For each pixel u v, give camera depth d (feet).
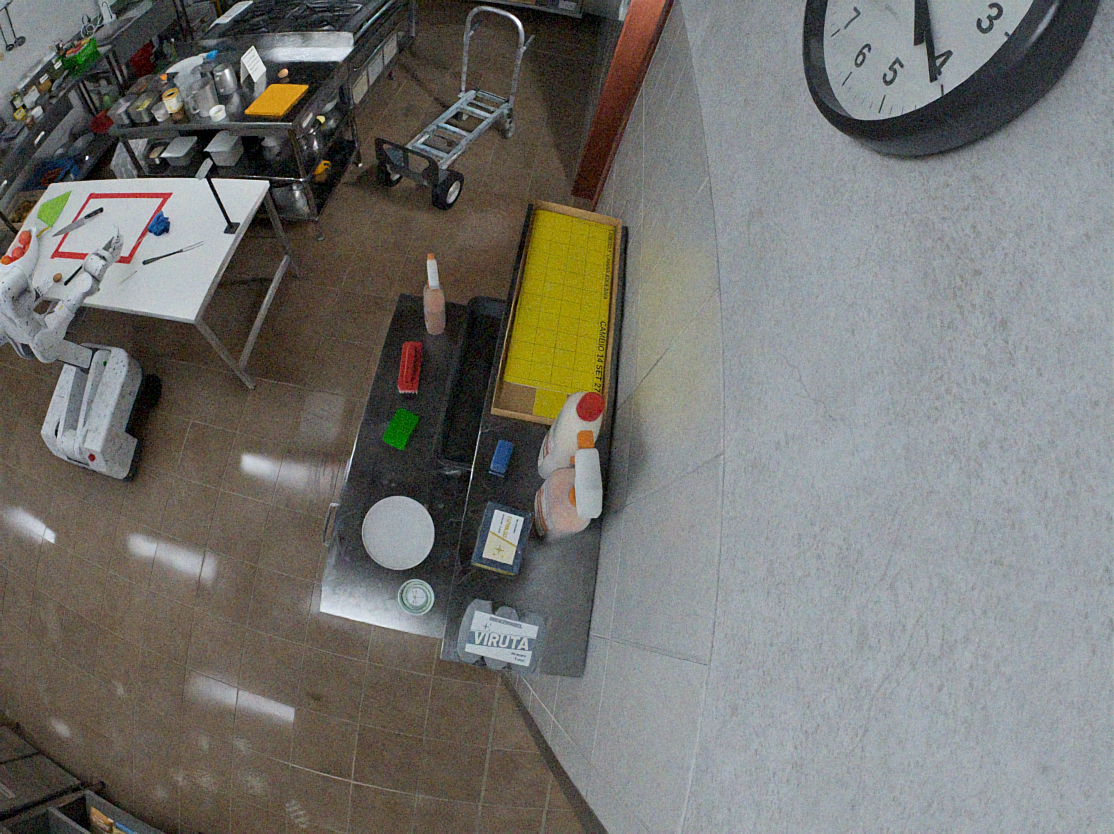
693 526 1.602
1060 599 0.356
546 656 2.454
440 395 4.673
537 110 10.821
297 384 7.418
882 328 0.855
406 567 4.006
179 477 6.495
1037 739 0.304
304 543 6.601
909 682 0.583
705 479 1.587
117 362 5.688
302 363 7.556
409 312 4.927
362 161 9.326
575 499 2.018
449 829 5.413
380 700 6.006
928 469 0.678
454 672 6.356
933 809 0.412
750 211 1.560
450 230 8.983
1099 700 0.237
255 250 8.141
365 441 4.387
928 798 0.433
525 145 10.226
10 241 6.412
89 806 3.529
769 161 1.434
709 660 1.274
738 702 1.068
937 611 0.579
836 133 1.037
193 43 5.944
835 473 0.948
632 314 3.014
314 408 7.338
